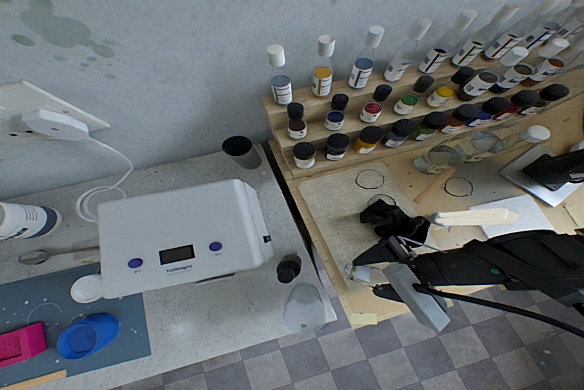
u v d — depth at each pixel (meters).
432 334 1.066
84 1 0.148
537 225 0.357
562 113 0.431
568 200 0.376
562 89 0.319
